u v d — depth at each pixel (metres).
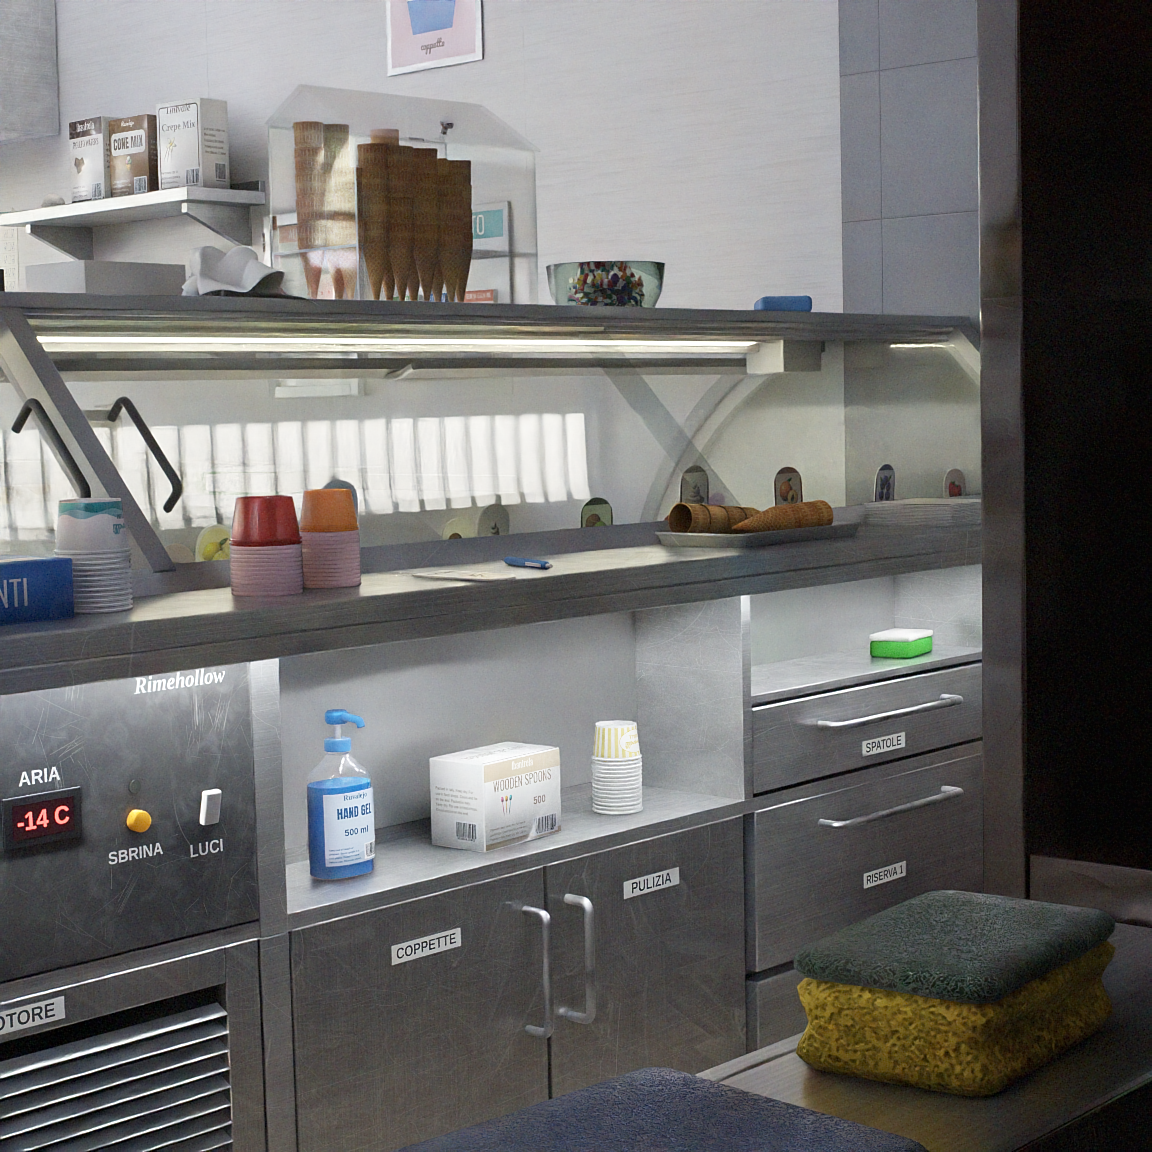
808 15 4.348
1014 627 0.781
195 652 2.086
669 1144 0.519
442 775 2.609
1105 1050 0.612
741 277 4.521
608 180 4.757
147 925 2.147
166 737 2.156
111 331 2.673
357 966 2.363
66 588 2.073
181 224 5.836
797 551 2.815
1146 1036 0.624
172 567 2.365
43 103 6.149
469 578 2.402
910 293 4.233
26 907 2.040
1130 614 0.839
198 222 5.784
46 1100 2.070
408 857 2.559
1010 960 0.583
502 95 4.961
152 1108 2.164
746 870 2.911
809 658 3.273
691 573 2.652
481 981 2.510
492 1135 0.528
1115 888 0.763
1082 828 0.817
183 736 2.172
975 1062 0.570
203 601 2.230
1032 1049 0.590
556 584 2.469
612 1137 0.525
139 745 2.131
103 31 6.018
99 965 2.107
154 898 2.152
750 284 4.506
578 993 2.639
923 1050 0.576
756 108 4.458
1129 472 0.834
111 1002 2.118
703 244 4.585
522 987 2.563
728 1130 0.528
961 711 3.271
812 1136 0.522
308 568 2.366
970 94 4.102
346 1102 2.358
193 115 5.485
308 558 2.364
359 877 2.455
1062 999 0.613
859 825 3.013
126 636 2.025
